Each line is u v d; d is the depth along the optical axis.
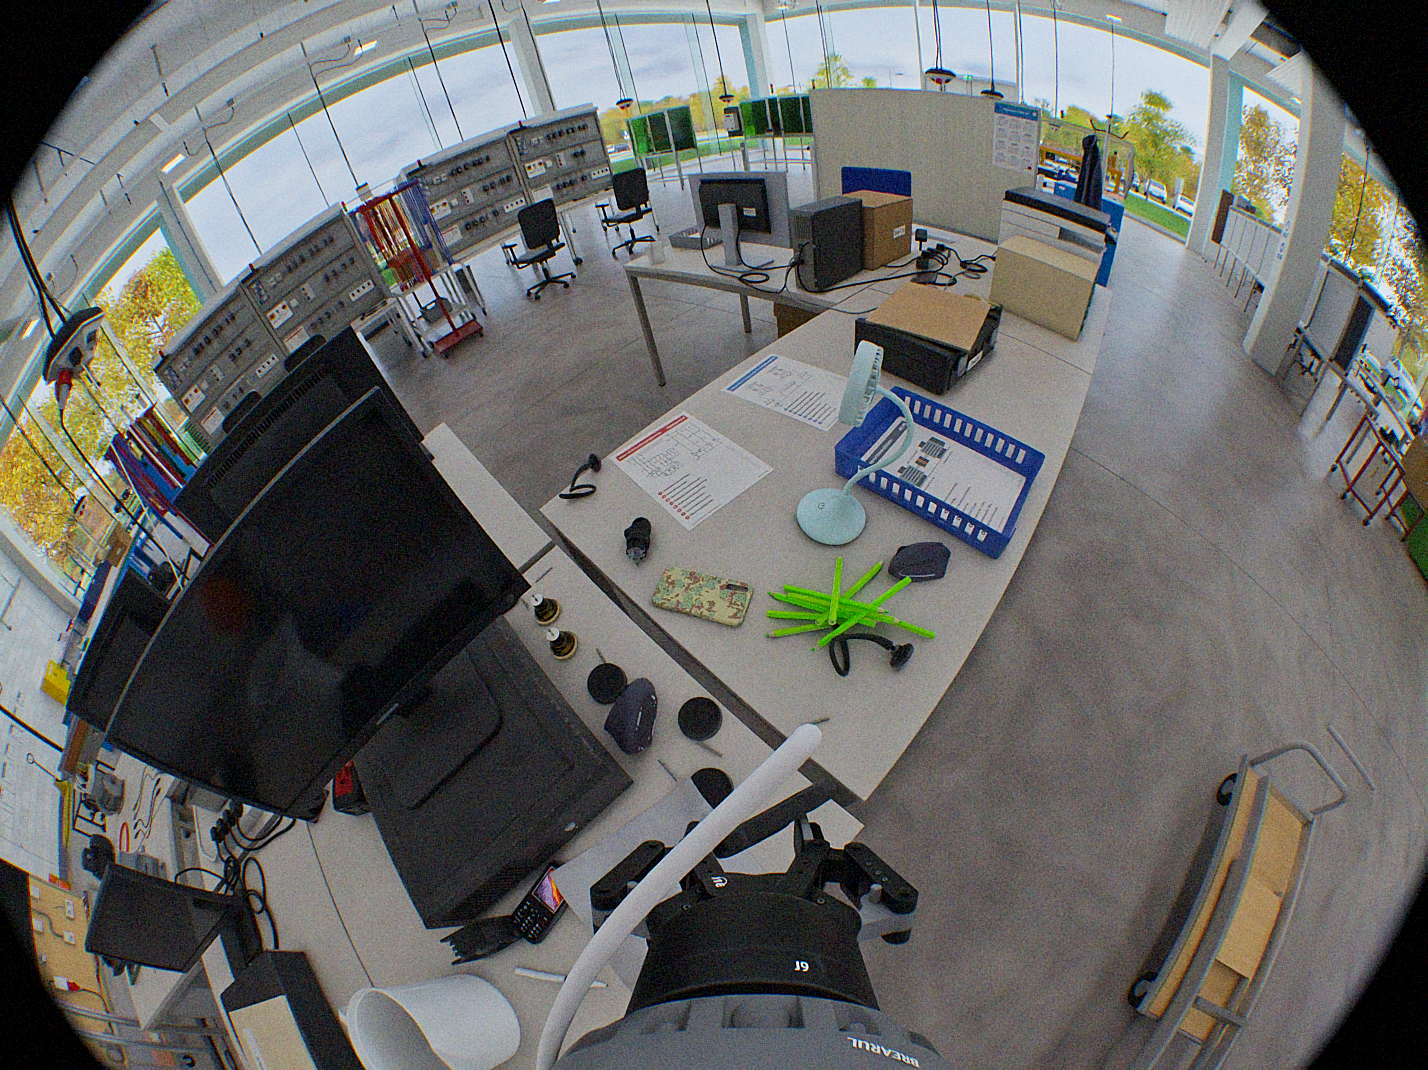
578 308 3.535
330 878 0.479
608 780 0.486
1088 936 0.659
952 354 0.827
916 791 1.082
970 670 1.248
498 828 0.447
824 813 0.489
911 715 0.538
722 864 0.472
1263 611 0.947
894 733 0.529
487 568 0.469
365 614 0.373
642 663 0.654
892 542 0.699
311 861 0.496
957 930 0.816
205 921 0.270
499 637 0.609
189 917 0.238
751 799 0.071
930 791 1.071
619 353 2.793
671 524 0.802
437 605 0.439
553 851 0.494
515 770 0.490
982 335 0.874
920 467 0.772
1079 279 0.843
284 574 0.286
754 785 0.072
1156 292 2.822
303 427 0.582
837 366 1.015
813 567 0.699
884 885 0.145
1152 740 0.923
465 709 0.535
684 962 0.086
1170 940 0.506
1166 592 1.182
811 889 0.150
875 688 0.570
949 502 0.715
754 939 0.091
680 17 7.350
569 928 0.440
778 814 0.216
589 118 3.815
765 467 0.844
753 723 1.297
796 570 0.702
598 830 0.519
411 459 0.341
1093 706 1.062
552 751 0.499
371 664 0.402
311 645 0.334
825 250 1.194
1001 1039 0.558
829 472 0.811
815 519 0.717
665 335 2.834
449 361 3.535
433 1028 0.240
